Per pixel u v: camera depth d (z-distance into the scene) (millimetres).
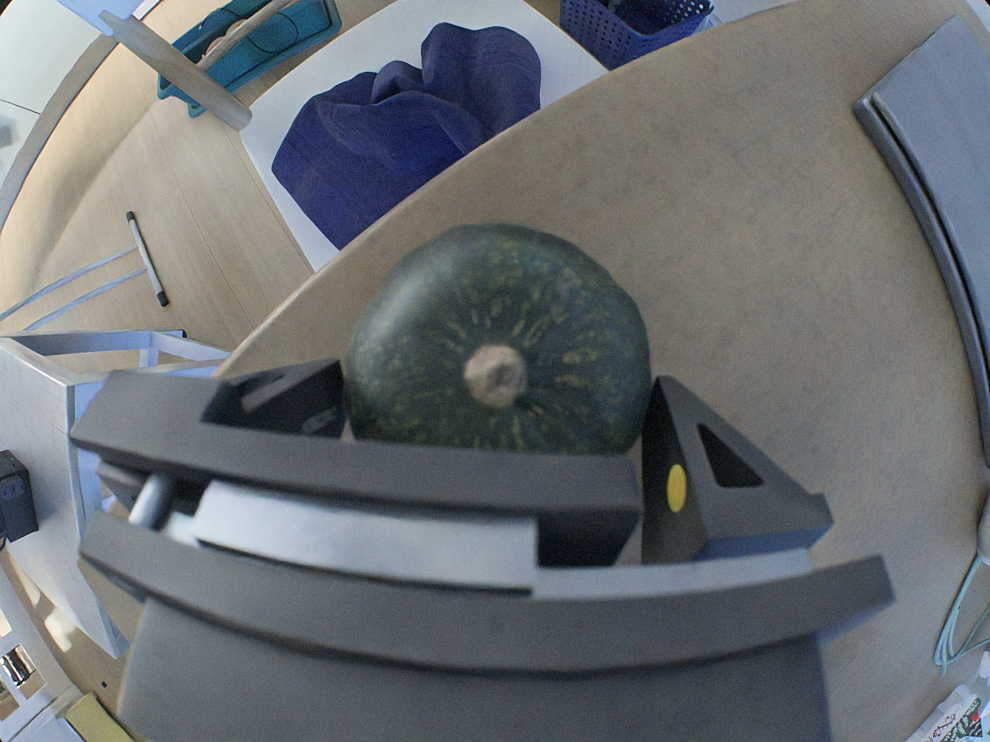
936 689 145
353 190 401
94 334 567
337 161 394
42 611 1069
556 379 82
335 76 392
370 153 390
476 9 380
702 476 76
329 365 95
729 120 119
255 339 131
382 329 82
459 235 86
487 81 369
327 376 94
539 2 785
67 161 844
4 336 330
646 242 124
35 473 301
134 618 147
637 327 87
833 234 121
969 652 141
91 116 827
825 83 114
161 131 835
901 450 127
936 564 132
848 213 120
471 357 81
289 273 865
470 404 81
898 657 139
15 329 911
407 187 400
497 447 81
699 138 120
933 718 140
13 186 802
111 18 142
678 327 126
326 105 348
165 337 746
